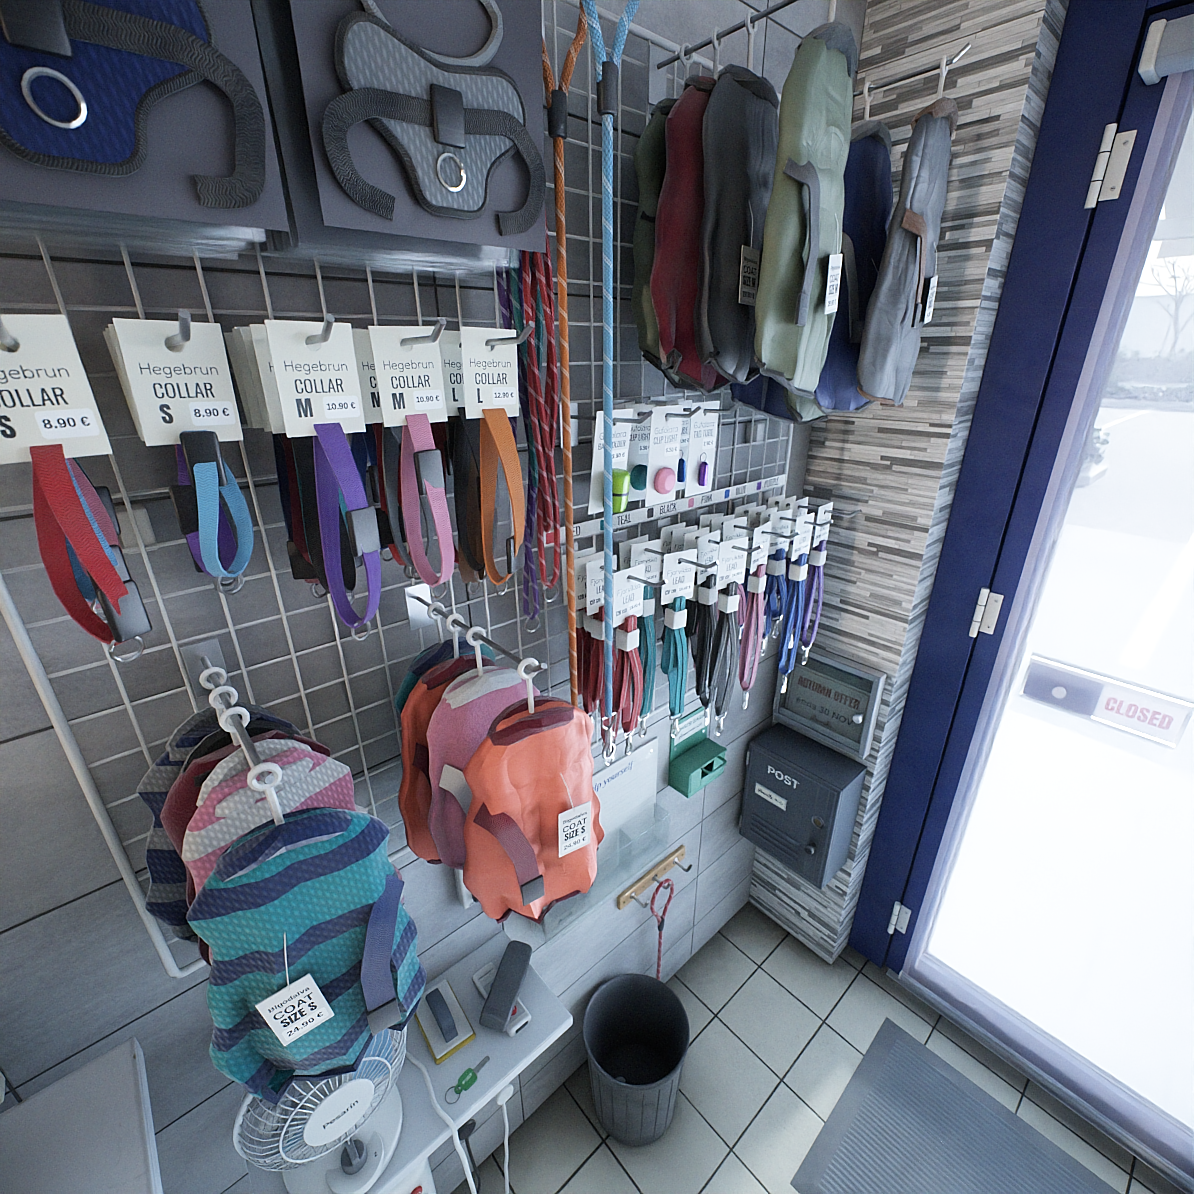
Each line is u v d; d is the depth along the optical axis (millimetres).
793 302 625
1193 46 780
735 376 735
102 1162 441
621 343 871
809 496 1345
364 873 470
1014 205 983
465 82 437
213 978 440
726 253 672
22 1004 598
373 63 396
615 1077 1401
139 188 334
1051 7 864
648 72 725
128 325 373
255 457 596
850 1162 1272
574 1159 1284
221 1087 784
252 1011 469
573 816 620
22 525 495
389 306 639
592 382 812
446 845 662
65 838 581
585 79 713
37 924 587
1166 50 798
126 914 640
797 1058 1467
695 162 656
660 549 914
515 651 866
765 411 1017
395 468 578
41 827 565
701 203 673
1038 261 1008
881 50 1014
